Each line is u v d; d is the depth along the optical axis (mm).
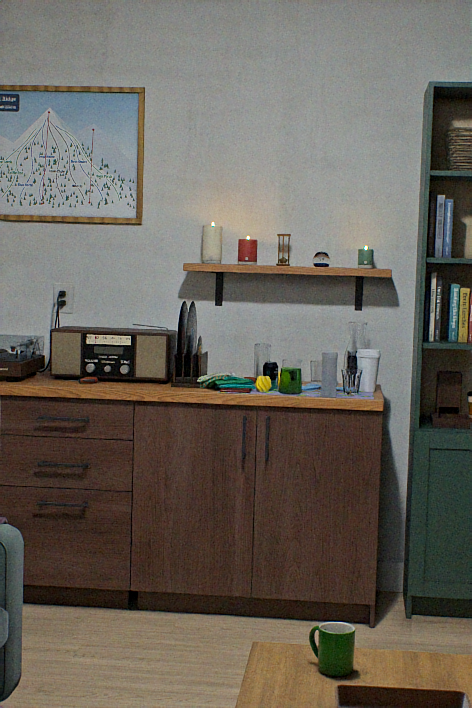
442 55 4543
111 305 4757
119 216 4712
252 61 4618
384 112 4584
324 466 4204
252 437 4222
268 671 2512
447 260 4269
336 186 4626
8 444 4315
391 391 4672
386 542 4726
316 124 4614
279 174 4645
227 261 4695
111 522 4301
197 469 4252
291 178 4641
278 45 4603
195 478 4255
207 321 4723
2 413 4308
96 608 4393
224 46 4624
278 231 4664
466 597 4334
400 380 4665
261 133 4638
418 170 4589
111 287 4751
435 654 2652
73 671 3737
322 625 2539
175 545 4284
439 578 4346
